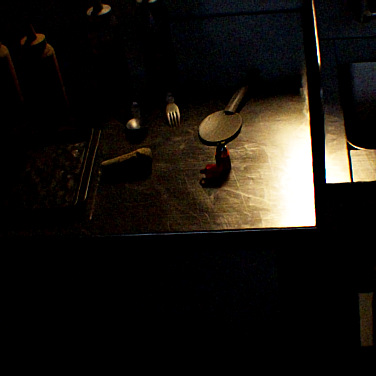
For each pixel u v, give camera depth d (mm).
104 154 1203
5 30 1589
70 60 1464
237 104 1239
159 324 1776
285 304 1164
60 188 1145
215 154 1117
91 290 1893
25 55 1212
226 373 1637
